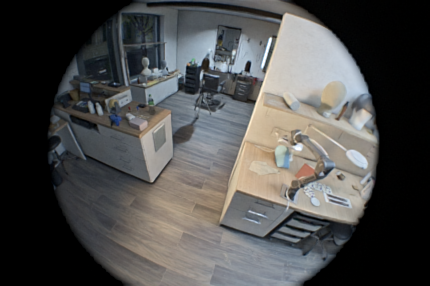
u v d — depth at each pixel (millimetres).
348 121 1030
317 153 832
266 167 1286
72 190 1675
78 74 1996
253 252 1497
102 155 1893
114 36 2369
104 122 1466
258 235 1551
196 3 2510
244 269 1355
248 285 1236
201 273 1287
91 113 1557
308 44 906
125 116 1606
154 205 1764
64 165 1934
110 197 1733
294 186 990
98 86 1718
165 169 2224
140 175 1871
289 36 917
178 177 2145
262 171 1245
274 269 1370
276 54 1015
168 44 4103
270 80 1140
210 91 3960
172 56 4537
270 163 1340
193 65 4125
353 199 1113
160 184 2010
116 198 1740
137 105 1806
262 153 1437
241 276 1301
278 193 1089
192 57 4654
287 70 1057
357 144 1198
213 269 1328
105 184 1857
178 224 1635
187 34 4248
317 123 1223
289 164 1366
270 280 1279
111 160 1889
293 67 1031
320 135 1277
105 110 1639
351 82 939
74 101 1742
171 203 1821
